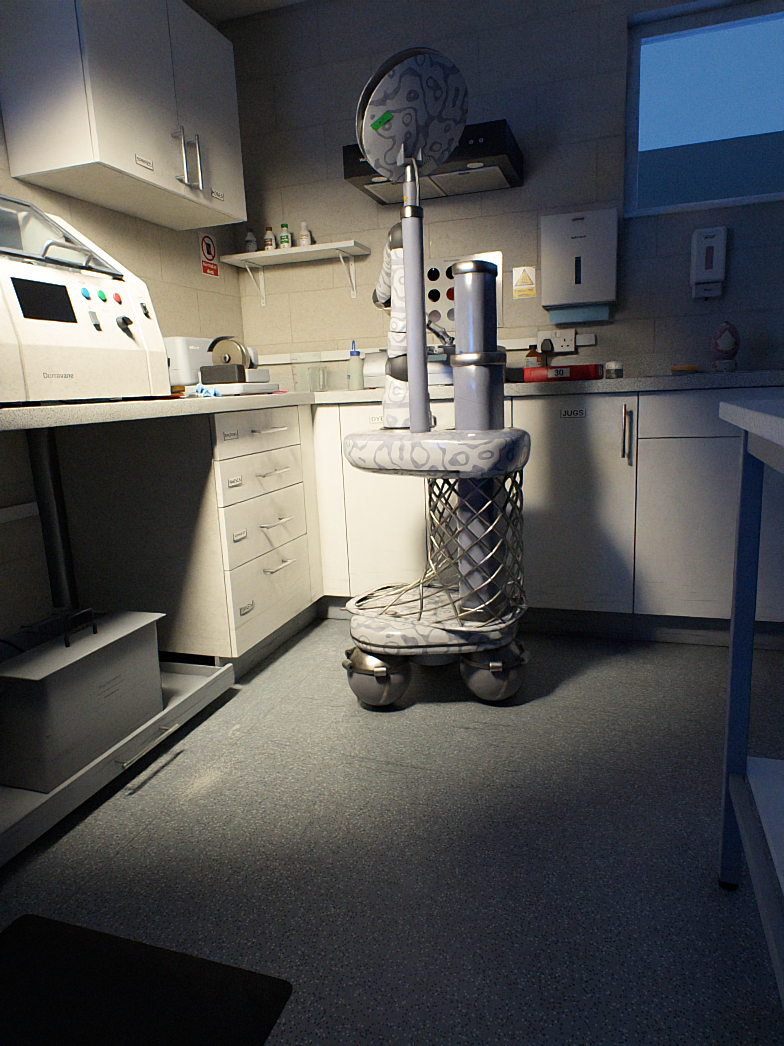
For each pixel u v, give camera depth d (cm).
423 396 174.4
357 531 256.7
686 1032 95.9
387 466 178.9
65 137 192.0
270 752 175.4
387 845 137.8
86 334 146.6
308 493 251.8
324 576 264.9
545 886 124.7
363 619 194.3
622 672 213.3
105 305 154.2
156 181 213.2
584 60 256.9
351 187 293.9
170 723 177.9
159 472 203.0
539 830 140.3
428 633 184.4
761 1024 96.6
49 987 106.8
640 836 137.1
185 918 121.0
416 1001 102.6
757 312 255.1
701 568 220.5
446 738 178.4
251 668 228.1
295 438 241.0
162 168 215.8
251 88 299.2
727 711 117.0
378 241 294.8
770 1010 98.6
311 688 212.0
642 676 209.8
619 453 221.5
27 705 146.4
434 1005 101.9
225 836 142.9
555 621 245.9
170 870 133.5
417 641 184.3
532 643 240.1
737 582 111.2
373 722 188.7
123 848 140.6
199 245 288.6
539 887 124.5
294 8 286.8
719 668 212.9
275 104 297.3
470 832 140.6
